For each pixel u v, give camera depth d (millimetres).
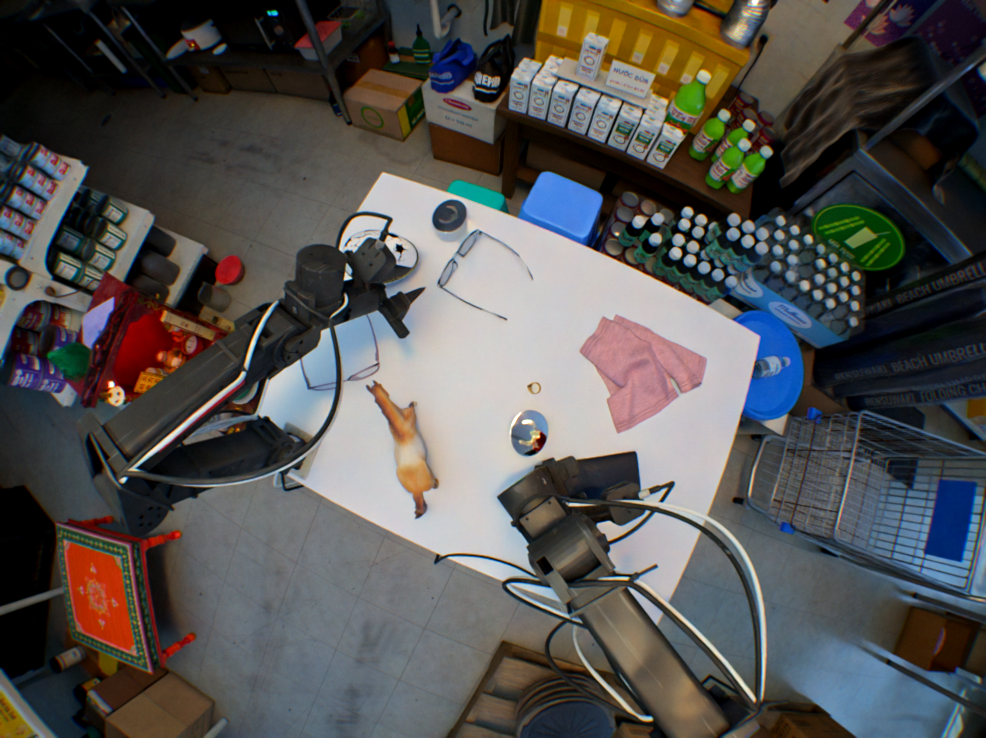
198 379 320
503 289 706
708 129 910
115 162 1718
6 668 920
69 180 686
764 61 960
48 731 563
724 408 672
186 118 1748
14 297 643
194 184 1654
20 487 1329
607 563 301
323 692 1274
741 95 913
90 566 1020
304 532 1392
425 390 677
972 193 620
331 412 341
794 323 1042
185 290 1386
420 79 1541
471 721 1169
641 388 675
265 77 1608
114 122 1791
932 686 891
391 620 1339
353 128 1685
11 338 745
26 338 809
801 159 898
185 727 993
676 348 687
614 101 922
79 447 1426
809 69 874
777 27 807
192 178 1662
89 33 1598
